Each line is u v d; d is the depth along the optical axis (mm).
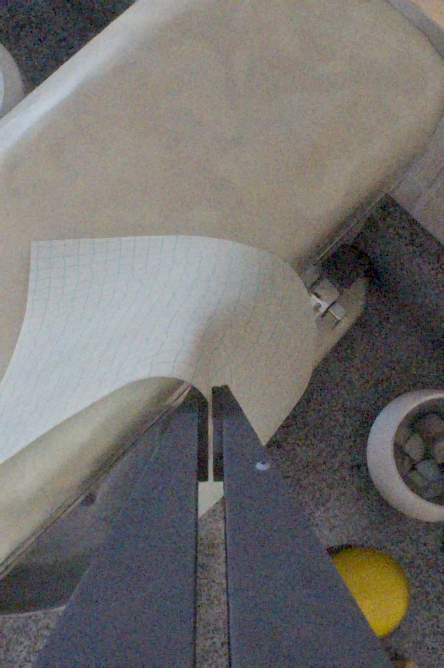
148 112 345
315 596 128
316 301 572
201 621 642
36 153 340
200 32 352
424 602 650
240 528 147
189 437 180
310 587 130
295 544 142
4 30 727
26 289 329
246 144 344
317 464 667
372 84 351
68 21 731
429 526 661
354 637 119
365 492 664
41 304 313
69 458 328
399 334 689
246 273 295
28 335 297
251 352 238
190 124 344
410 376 683
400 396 636
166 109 345
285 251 348
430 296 628
